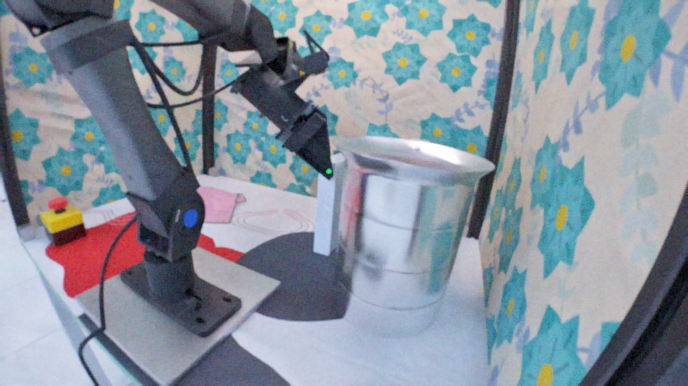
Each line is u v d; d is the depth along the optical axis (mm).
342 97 670
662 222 84
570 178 195
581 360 117
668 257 56
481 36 515
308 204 728
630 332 64
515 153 408
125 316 273
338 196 484
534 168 299
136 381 212
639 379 53
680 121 78
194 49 721
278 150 780
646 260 90
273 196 758
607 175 138
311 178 764
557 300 171
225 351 274
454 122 590
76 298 274
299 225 605
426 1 534
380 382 260
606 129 144
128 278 325
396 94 621
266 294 365
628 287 98
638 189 105
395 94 622
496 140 545
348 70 646
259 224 588
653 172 95
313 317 348
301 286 407
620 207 119
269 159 799
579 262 154
